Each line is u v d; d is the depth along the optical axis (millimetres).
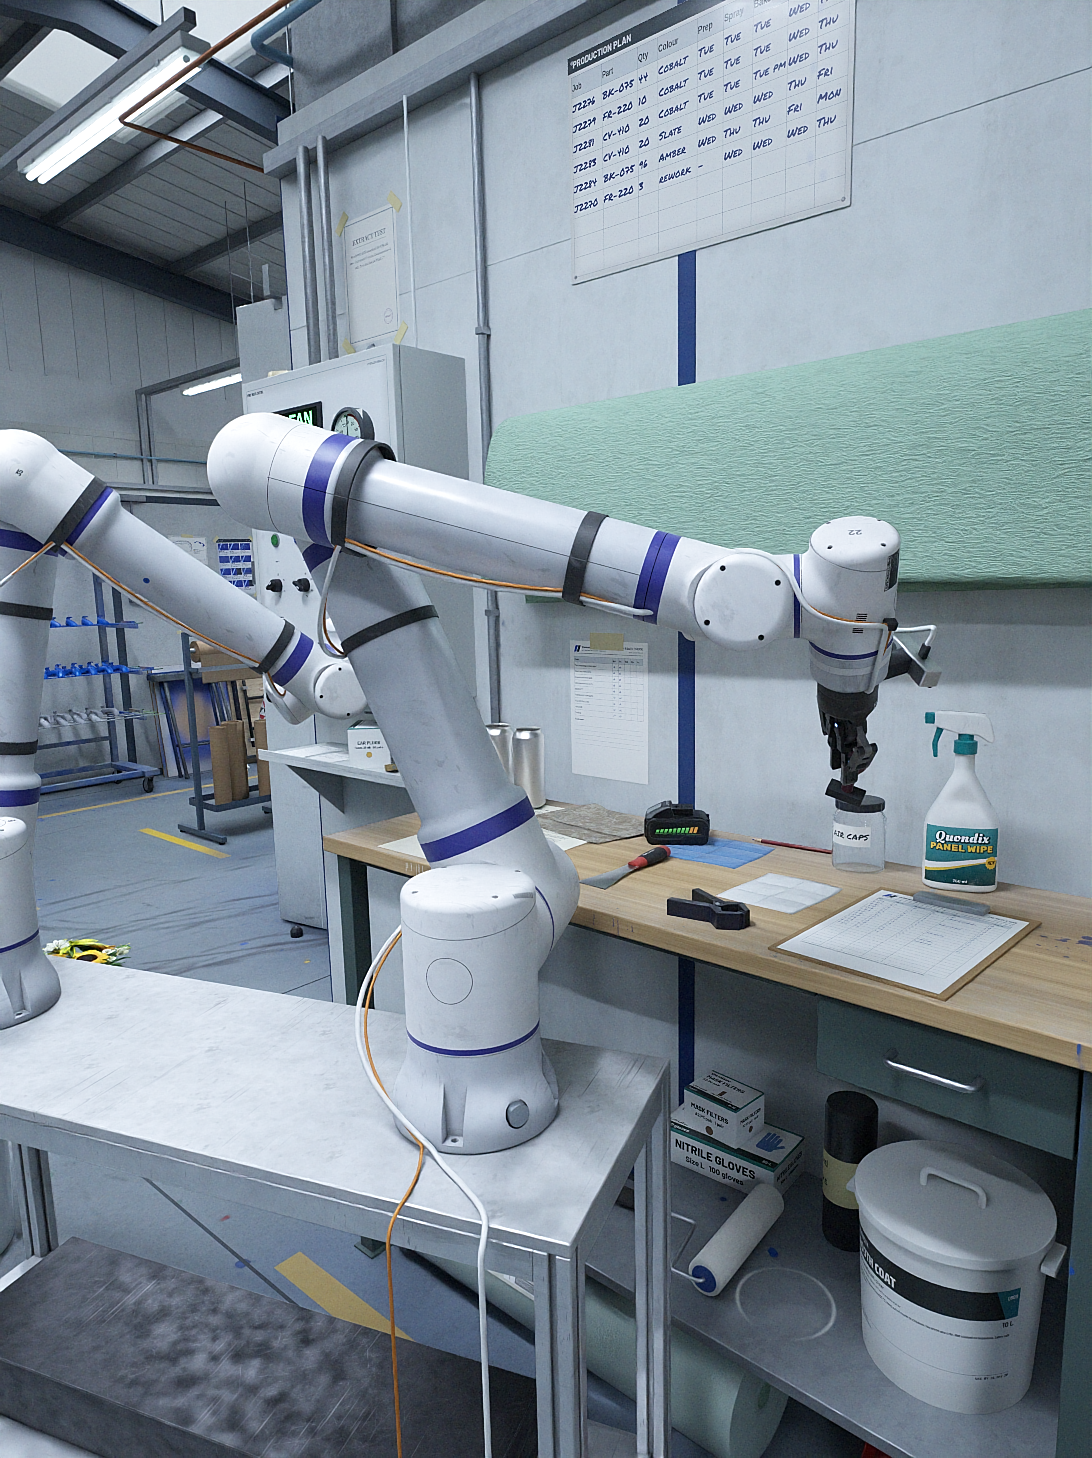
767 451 1577
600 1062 1245
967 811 1401
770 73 1604
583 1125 1102
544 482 1890
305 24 2476
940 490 1403
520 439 1944
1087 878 1452
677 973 2002
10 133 7886
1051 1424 1228
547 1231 924
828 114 1550
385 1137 1087
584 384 1953
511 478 1948
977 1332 1218
